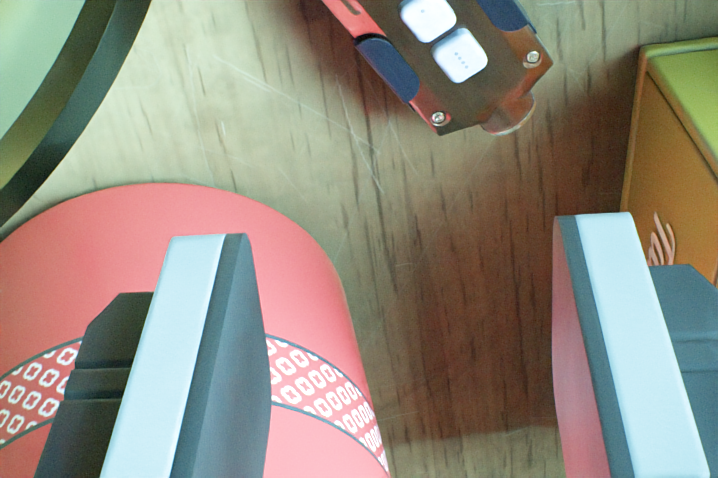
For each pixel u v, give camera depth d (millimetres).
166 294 101
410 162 234
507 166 239
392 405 281
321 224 241
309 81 218
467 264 255
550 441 301
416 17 192
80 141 218
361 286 254
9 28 86
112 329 104
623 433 82
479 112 209
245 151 226
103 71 82
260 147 226
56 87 84
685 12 222
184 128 220
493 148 236
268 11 207
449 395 282
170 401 89
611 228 104
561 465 309
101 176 224
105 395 97
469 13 196
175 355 94
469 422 290
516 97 209
